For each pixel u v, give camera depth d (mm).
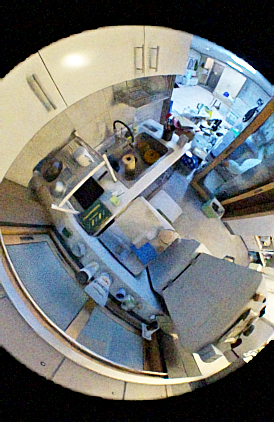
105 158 533
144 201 852
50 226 614
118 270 689
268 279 774
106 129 763
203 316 276
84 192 851
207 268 537
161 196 1705
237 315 165
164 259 1114
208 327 205
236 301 209
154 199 1703
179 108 2042
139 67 195
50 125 399
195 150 1629
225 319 184
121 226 832
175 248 1125
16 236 332
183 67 217
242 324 140
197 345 161
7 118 86
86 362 87
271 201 607
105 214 738
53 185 488
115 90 456
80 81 164
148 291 745
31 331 81
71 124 506
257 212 799
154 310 544
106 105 544
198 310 328
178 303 471
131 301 503
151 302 605
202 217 1642
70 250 611
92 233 804
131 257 799
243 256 1481
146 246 772
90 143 777
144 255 764
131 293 570
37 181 632
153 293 778
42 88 91
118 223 836
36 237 472
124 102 541
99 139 810
